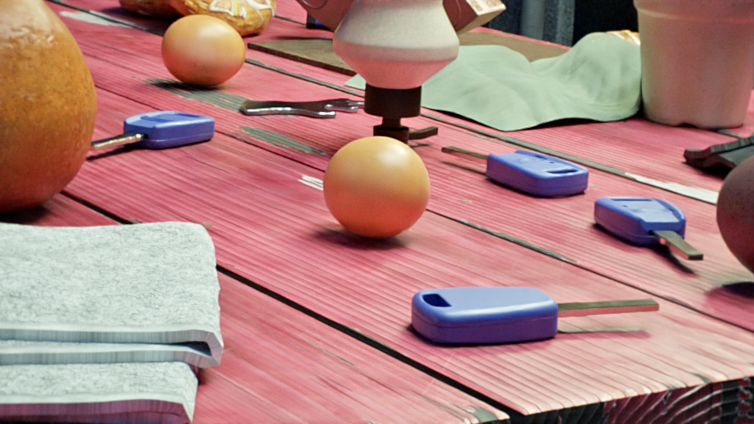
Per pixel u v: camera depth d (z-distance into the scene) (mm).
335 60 1339
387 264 813
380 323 726
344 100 1182
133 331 642
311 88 1242
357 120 1138
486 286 787
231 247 828
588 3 3464
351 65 1027
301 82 1263
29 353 628
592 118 1168
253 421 610
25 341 640
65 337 641
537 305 712
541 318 712
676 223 865
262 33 1482
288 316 728
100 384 612
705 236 893
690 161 1061
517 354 697
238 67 1218
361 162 835
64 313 657
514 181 965
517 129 1131
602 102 1235
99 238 754
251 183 955
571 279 805
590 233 886
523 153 997
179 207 896
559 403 646
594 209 902
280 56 1368
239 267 796
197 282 697
